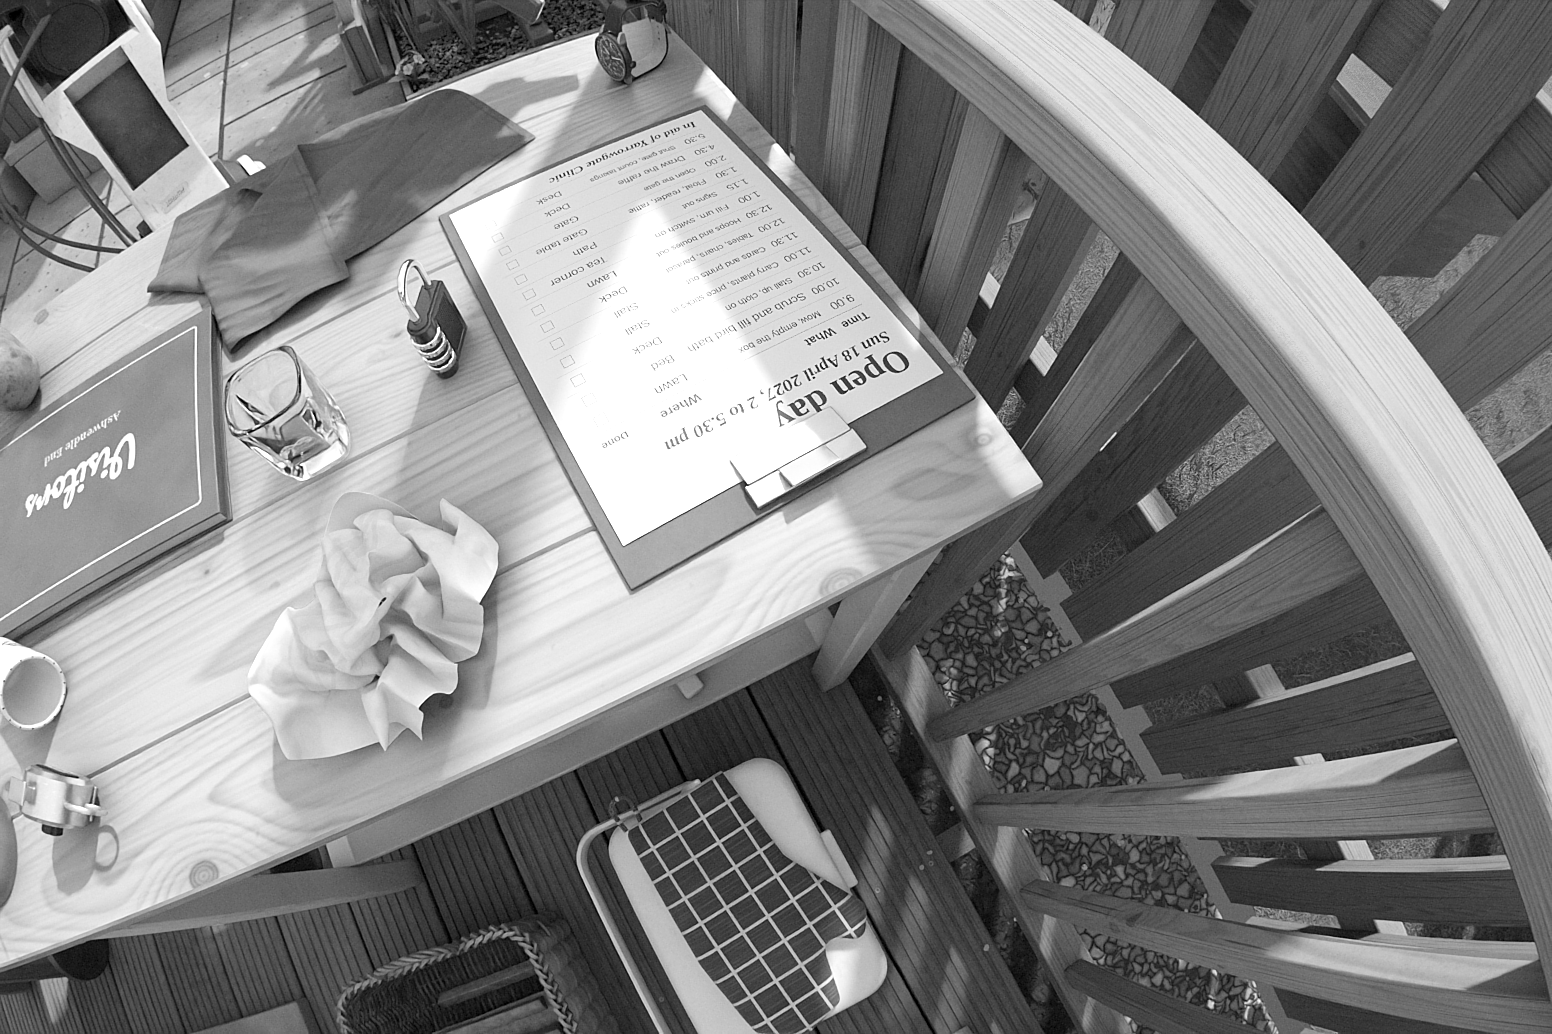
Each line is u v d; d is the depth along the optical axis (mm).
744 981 612
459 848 947
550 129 496
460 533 323
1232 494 622
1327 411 194
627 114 502
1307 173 612
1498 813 158
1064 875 927
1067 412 368
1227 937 411
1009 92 260
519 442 387
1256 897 788
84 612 345
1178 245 223
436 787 316
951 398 395
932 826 990
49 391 413
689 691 843
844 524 368
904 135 834
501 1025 783
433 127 496
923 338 411
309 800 309
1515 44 208
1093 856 936
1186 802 398
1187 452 660
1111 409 334
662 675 338
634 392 395
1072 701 1029
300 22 1886
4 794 294
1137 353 298
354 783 314
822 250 437
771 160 478
